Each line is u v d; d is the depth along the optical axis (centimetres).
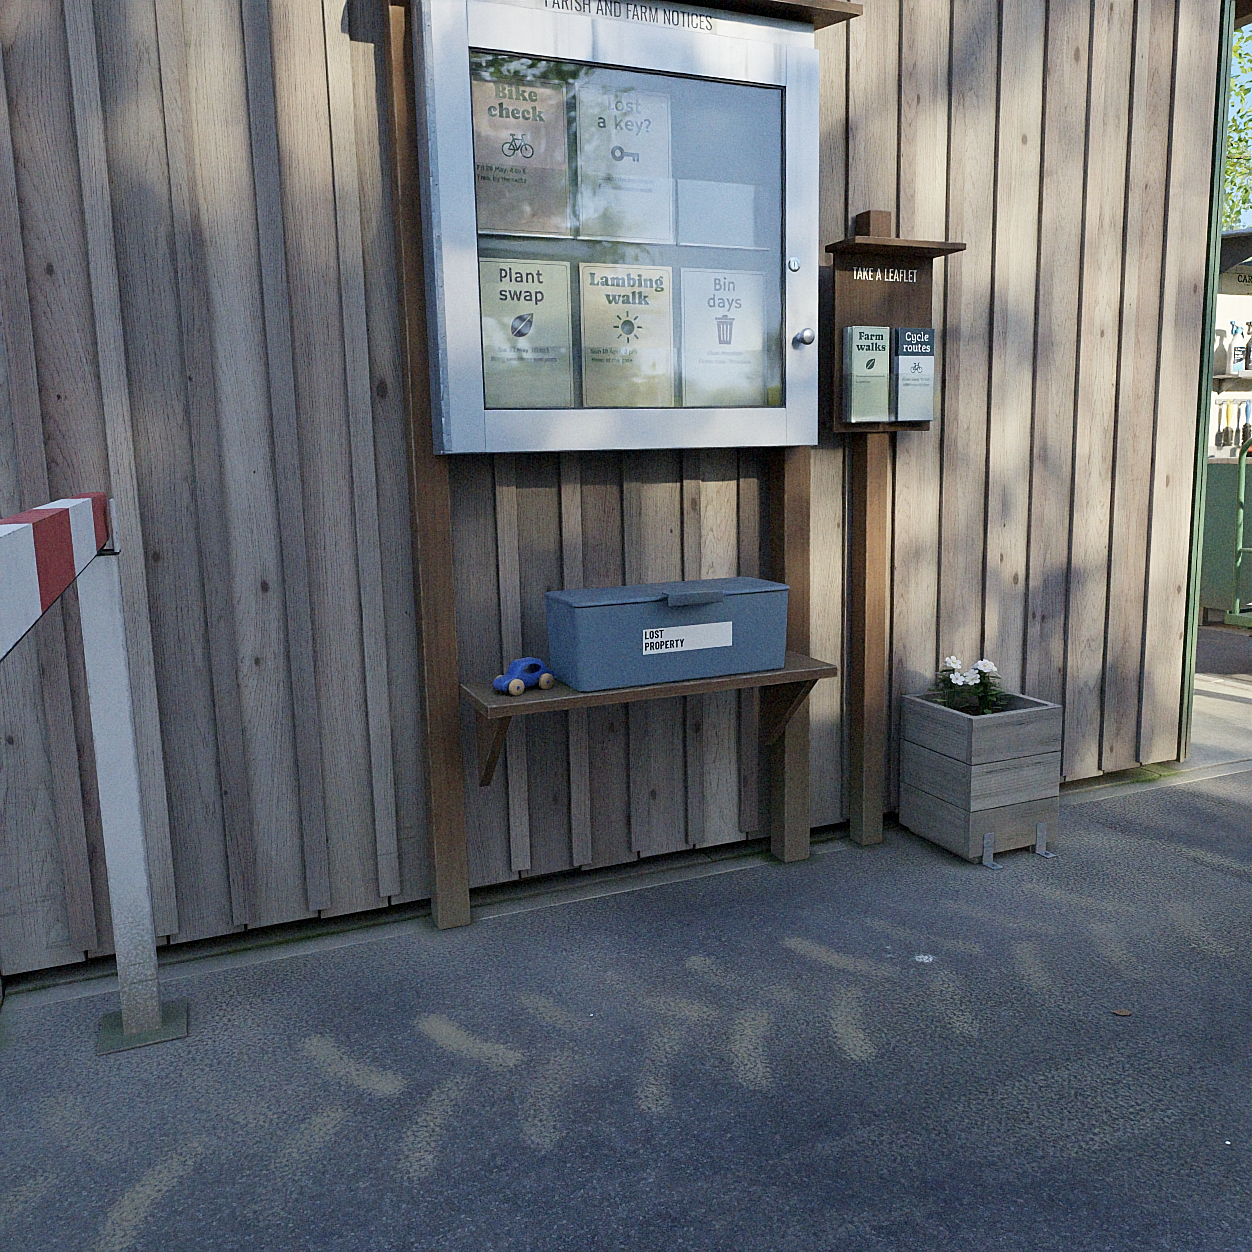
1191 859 251.5
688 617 212.4
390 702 221.4
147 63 189.0
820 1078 168.0
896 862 253.9
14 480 189.7
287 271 202.6
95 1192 145.6
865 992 194.0
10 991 200.8
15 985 202.7
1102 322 282.1
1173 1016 183.7
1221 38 288.1
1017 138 263.7
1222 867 246.5
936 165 255.6
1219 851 256.1
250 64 194.1
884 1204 139.9
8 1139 157.4
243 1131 158.0
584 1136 155.1
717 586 218.7
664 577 242.1
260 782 213.3
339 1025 186.8
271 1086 169.2
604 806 244.0
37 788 197.8
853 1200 140.7
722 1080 168.1
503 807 234.4
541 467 227.3
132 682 200.4
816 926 221.1
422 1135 156.2
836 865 252.9
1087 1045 175.5
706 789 254.0
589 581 235.1
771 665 222.4
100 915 205.0
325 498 210.9
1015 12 256.8
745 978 200.1
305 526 210.1
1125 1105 159.5
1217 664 465.7
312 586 212.2
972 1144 151.4
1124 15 271.4
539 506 228.3
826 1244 133.1
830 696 264.3
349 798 220.8
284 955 213.6
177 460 199.5
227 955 214.1
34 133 183.8
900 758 271.3
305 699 213.2
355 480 211.3
